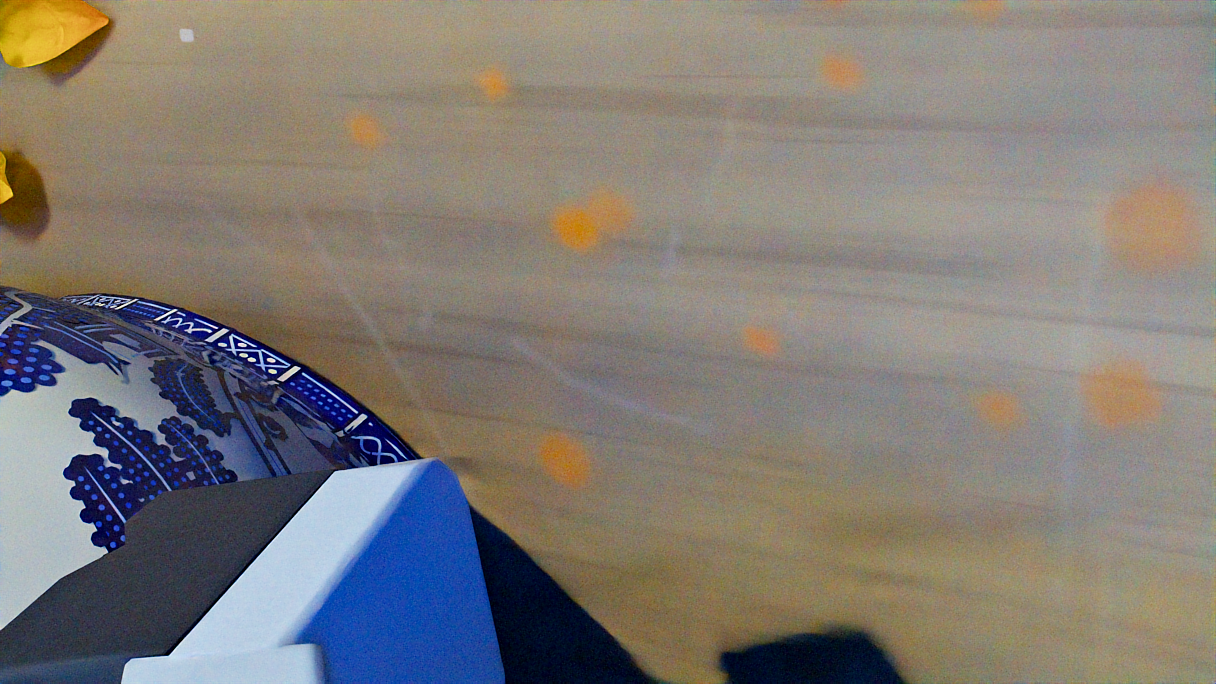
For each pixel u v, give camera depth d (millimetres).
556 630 114
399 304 113
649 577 108
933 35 85
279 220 117
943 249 89
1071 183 83
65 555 70
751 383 98
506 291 107
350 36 107
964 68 85
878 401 94
